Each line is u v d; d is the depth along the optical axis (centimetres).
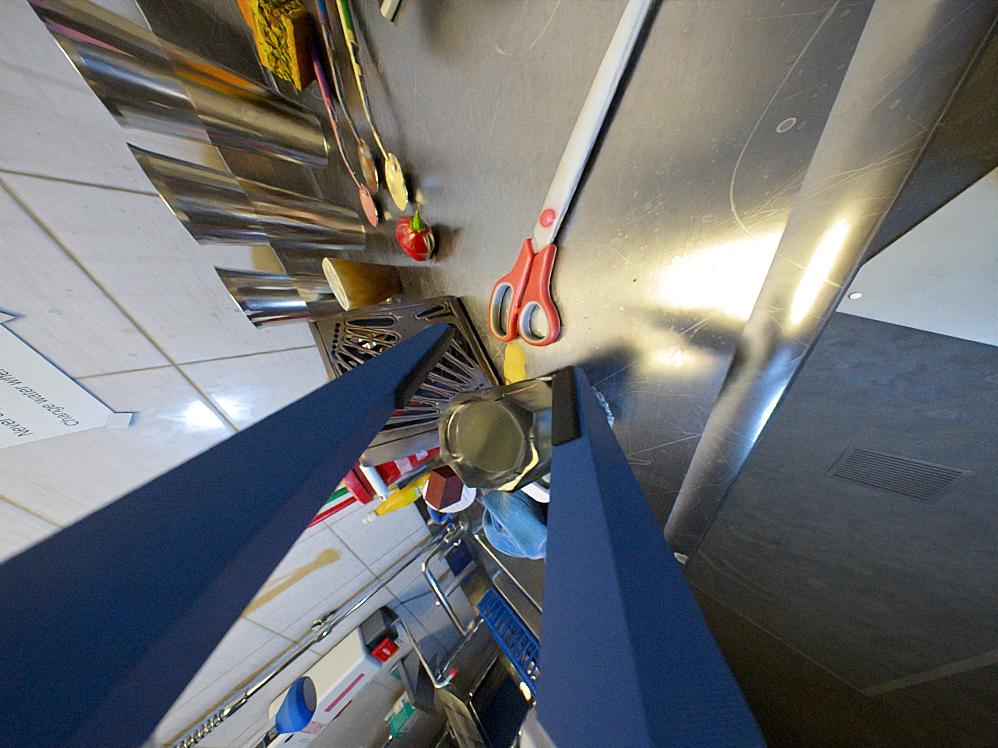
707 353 11.3
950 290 46.7
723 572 114.2
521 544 27.4
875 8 5.8
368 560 67.2
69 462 30.3
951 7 5.1
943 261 45.9
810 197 7.5
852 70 6.3
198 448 38.1
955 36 5.2
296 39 20.2
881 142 6.2
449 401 22.9
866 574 76.2
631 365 14.2
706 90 8.0
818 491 75.5
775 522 88.3
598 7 8.9
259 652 52.6
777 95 7.2
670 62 8.3
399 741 103.2
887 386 57.5
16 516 28.7
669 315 11.7
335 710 61.0
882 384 57.9
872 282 52.2
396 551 73.8
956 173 42.4
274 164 35.2
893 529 67.5
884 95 6.0
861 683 92.0
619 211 11.2
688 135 8.7
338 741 77.0
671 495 16.3
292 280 29.3
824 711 108.9
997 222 41.3
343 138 26.0
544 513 32.1
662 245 10.7
